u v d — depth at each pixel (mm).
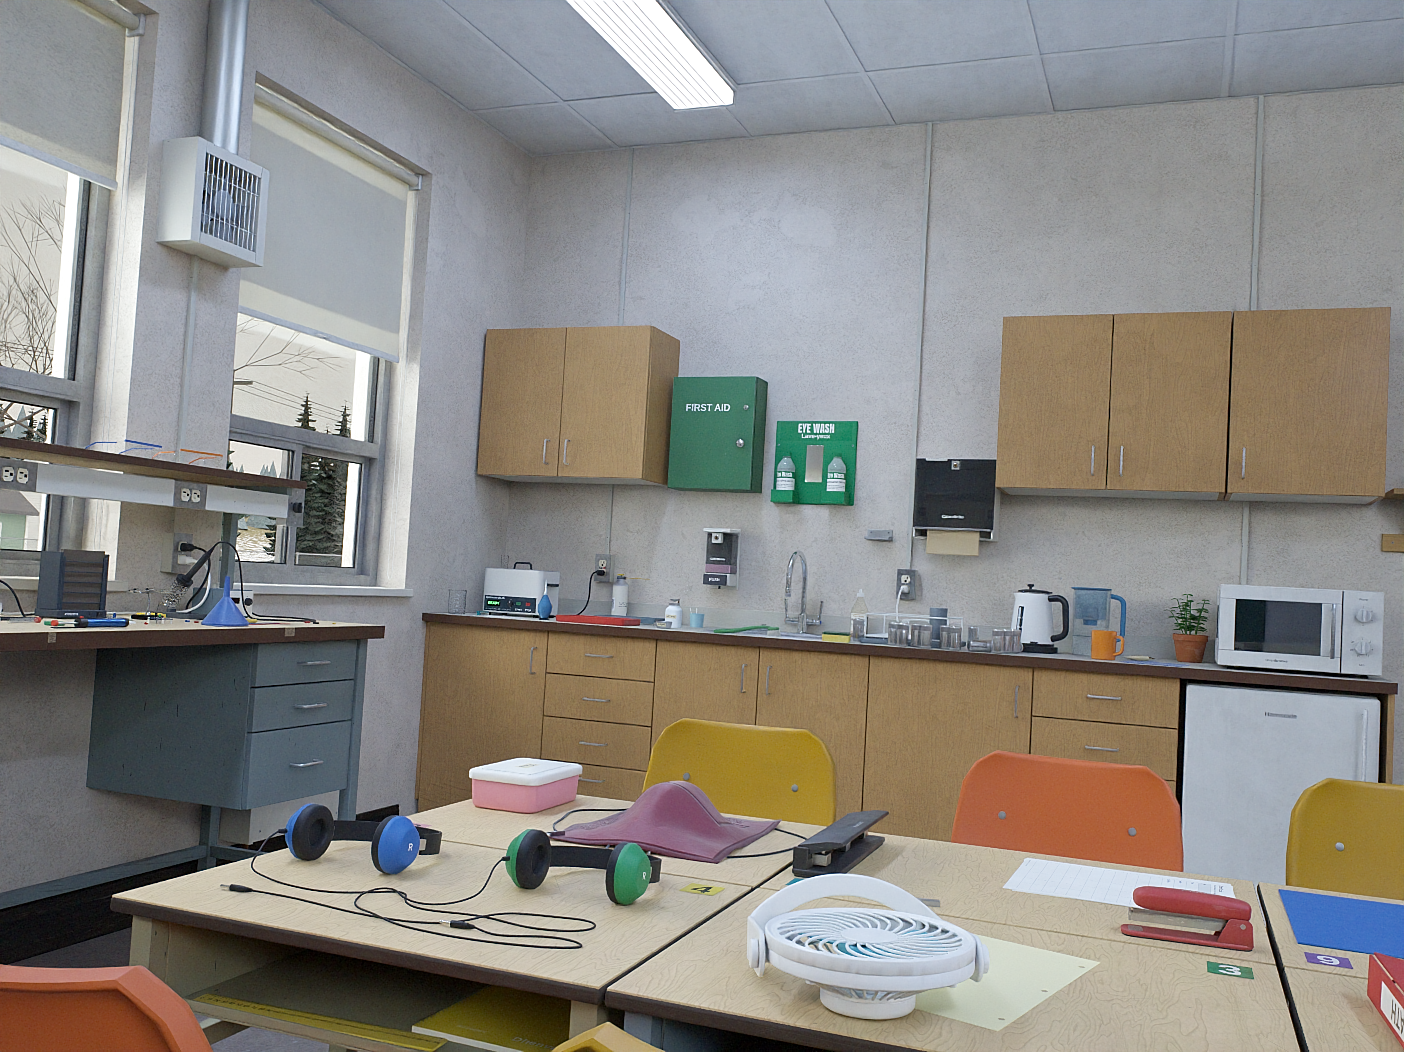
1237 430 4151
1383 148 4333
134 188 3541
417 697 4886
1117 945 1384
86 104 3434
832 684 4310
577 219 5463
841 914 1205
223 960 1464
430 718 4883
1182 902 1410
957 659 4131
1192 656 4278
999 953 1324
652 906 1437
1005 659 4075
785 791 2423
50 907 3300
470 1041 1312
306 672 3413
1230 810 3821
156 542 3611
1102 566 4578
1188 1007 1182
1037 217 4745
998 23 4038
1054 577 4637
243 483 3704
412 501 4806
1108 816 2179
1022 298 4746
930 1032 1074
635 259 5348
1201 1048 1073
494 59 4546
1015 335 4435
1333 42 4040
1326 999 1232
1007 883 1652
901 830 4192
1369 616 3756
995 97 4630
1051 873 1728
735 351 5155
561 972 1179
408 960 1217
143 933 1367
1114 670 3952
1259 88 4425
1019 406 4414
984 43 4189
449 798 4829
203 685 3285
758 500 5076
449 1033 1324
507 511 5487
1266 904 1622
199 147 3539
